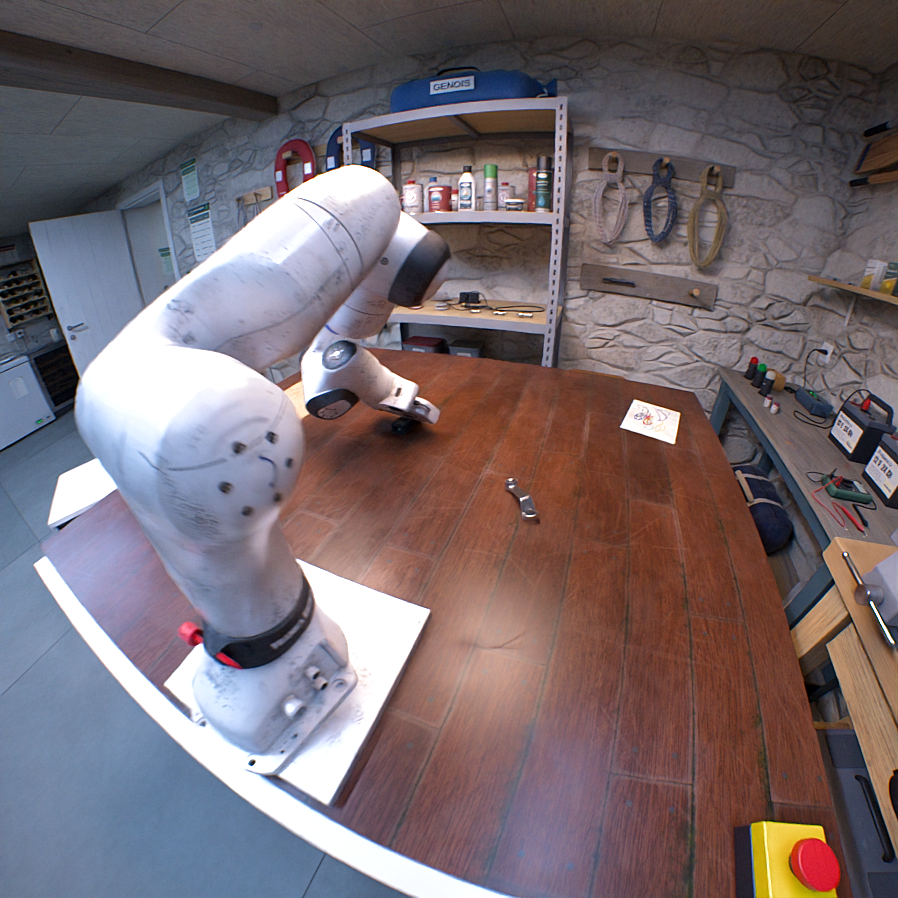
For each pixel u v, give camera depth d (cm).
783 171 98.2
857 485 68.1
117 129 124.5
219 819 65.3
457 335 197.5
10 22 39.7
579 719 34.1
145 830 57.3
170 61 85.8
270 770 26.7
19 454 233.8
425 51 118.2
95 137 122.9
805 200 100.0
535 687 38.0
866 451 78.7
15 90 63.4
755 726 29.0
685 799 24.4
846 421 85.8
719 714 31.4
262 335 24.9
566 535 59.3
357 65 126.5
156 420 13.3
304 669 31.7
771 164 99.0
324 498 68.0
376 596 47.8
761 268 123.7
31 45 48.2
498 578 52.4
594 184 133.9
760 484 138.8
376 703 35.0
